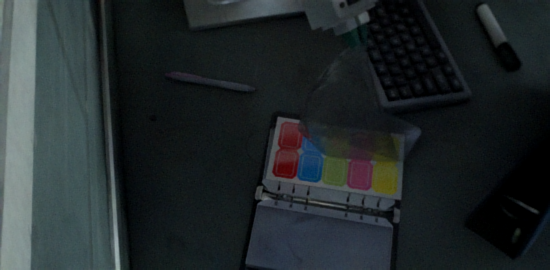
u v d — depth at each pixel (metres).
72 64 0.484
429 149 0.817
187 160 0.817
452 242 0.744
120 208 0.710
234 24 0.945
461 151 0.814
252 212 0.771
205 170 0.808
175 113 0.859
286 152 0.805
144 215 0.775
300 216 0.764
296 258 0.734
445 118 0.843
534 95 0.860
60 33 0.445
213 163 0.813
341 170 0.788
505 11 0.949
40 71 0.358
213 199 0.784
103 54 0.705
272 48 0.920
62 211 0.370
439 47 0.888
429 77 0.853
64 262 0.357
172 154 0.823
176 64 0.908
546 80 0.874
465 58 0.900
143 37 0.939
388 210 0.761
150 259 0.742
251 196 0.785
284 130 0.825
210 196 0.787
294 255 0.736
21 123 0.297
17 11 0.319
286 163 0.796
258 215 0.766
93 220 0.490
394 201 0.765
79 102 0.495
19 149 0.287
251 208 0.776
